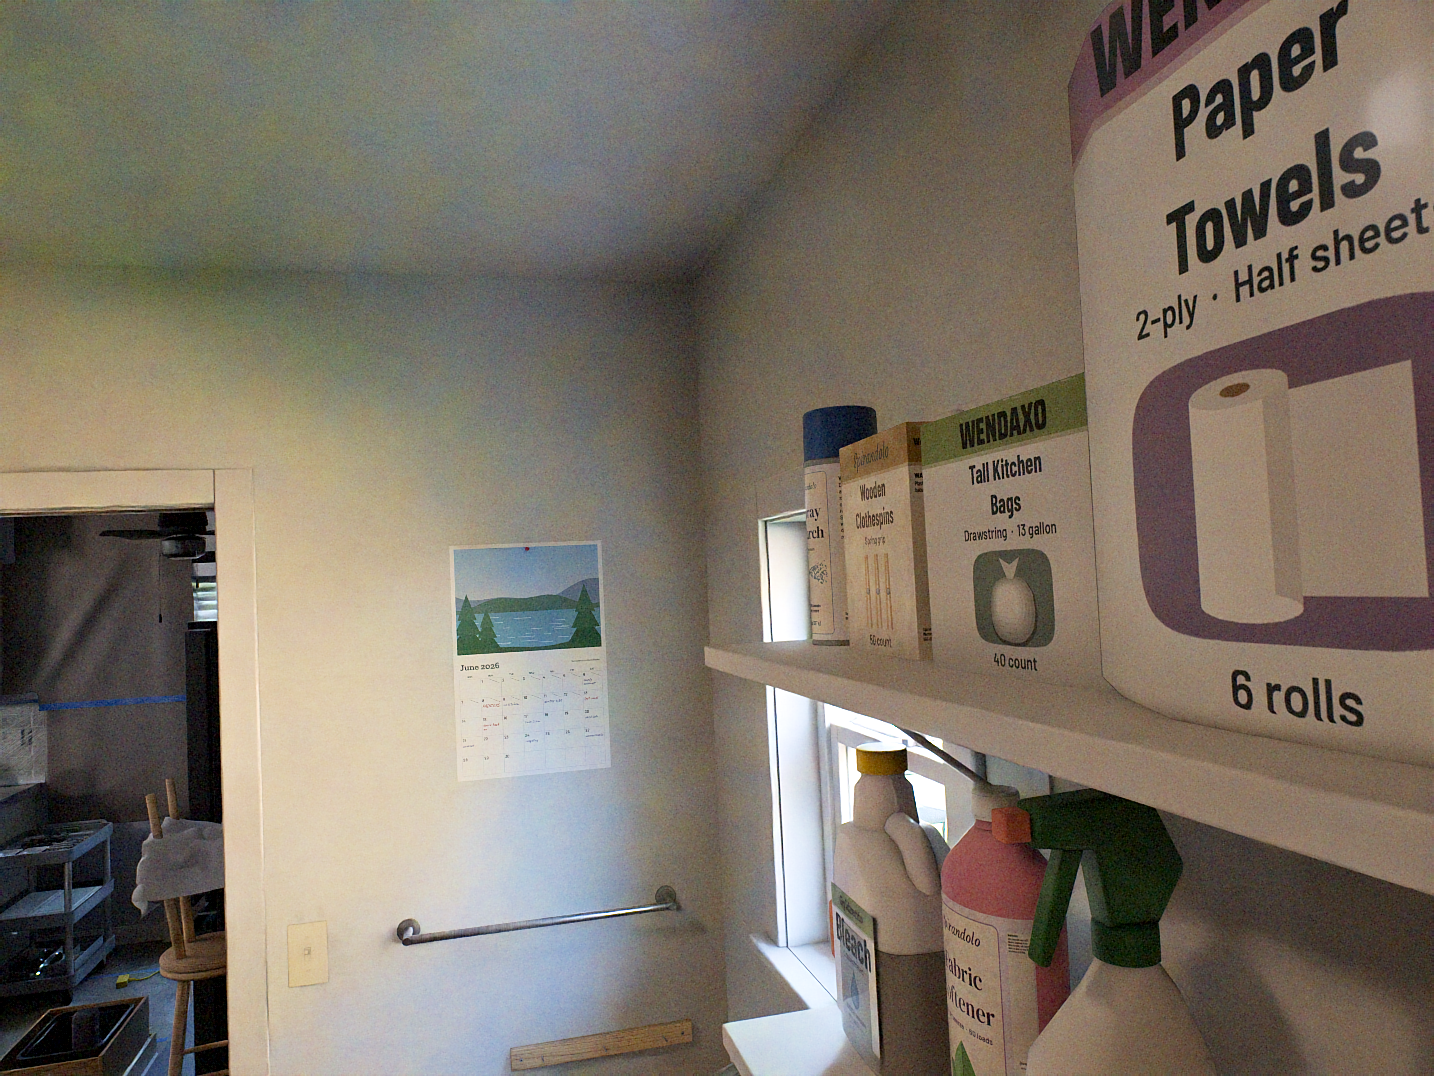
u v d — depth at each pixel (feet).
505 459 6.337
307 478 6.030
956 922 2.090
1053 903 1.671
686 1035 6.371
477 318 6.340
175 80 3.801
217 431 5.916
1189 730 1.110
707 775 6.558
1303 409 0.939
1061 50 2.607
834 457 2.655
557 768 6.304
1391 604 0.855
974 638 1.801
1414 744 0.848
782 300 4.901
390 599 6.113
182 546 14.282
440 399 6.254
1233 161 1.011
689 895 6.484
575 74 3.898
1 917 14.719
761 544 5.277
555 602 6.358
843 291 4.128
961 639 1.844
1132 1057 1.617
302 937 5.867
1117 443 1.213
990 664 1.754
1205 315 1.057
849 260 4.053
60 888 16.243
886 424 3.759
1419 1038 1.712
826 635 2.662
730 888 6.321
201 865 10.850
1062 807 1.666
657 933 6.418
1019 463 1.651
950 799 3.254
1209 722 1.104
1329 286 0.907
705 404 6.507
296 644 5.963
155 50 3.589
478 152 4.553
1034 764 1.217
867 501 2.353
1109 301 1.217
